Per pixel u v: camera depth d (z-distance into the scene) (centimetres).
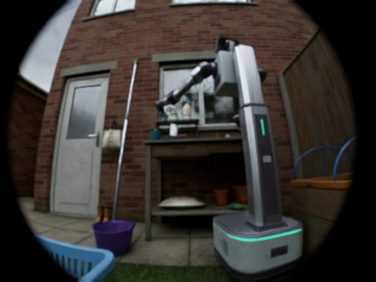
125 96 213.3
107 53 233.5
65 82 234.5
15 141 265.0
